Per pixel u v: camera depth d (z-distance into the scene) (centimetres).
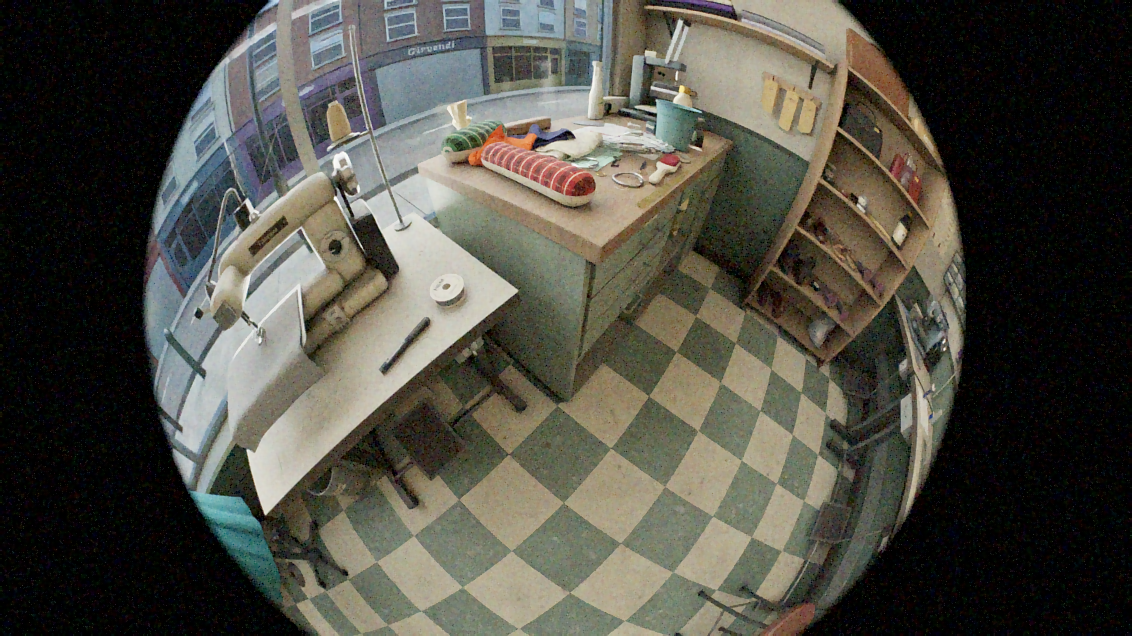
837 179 66.4
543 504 80.3
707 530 65.4
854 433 62.4
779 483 70.4
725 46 67.8
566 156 55.9
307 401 31.3
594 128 83.1
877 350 70.0
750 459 82.9
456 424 91.5
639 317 138.1
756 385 107.3
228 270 16.7
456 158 56.7
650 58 82.4
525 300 67.1
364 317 44.6
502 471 88.8
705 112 107.4
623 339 129.4
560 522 75.3
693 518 70.7
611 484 85.1
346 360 38.0
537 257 50.7
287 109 24.1
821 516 41.6
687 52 86.0
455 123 66.8
